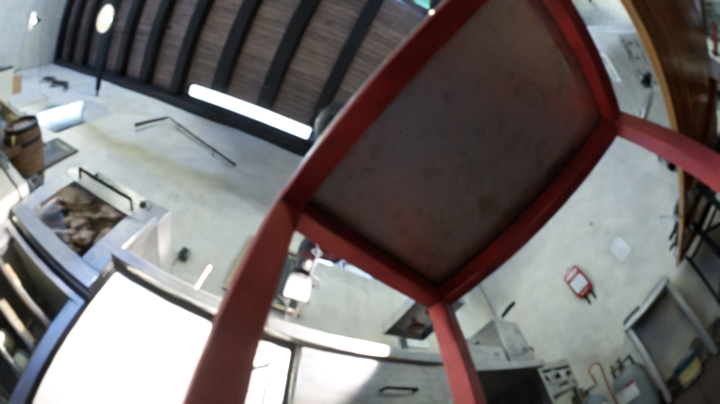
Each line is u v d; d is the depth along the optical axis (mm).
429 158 264
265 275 163
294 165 3275
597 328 1094
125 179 1445
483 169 270
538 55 195
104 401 191
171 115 2851
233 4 2762
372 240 319
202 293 524
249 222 1862
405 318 1397
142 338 363
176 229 1408
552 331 1509
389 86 200
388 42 3231
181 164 2031
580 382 983
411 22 3046
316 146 240
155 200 1489
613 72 296
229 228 1695
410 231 313
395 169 271
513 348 895
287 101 3686
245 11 2708
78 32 2105
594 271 1336
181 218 1511
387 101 207
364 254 293
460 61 209
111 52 2712
